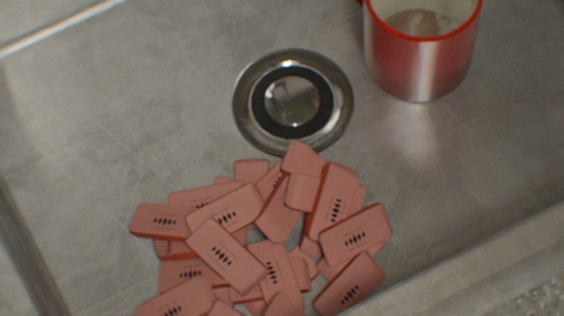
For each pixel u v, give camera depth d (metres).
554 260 0.959
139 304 1.141
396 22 1.222
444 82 1.178
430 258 1.149
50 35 1.235
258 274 1.112
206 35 1.231
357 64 1.216
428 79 1.166
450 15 1.217
